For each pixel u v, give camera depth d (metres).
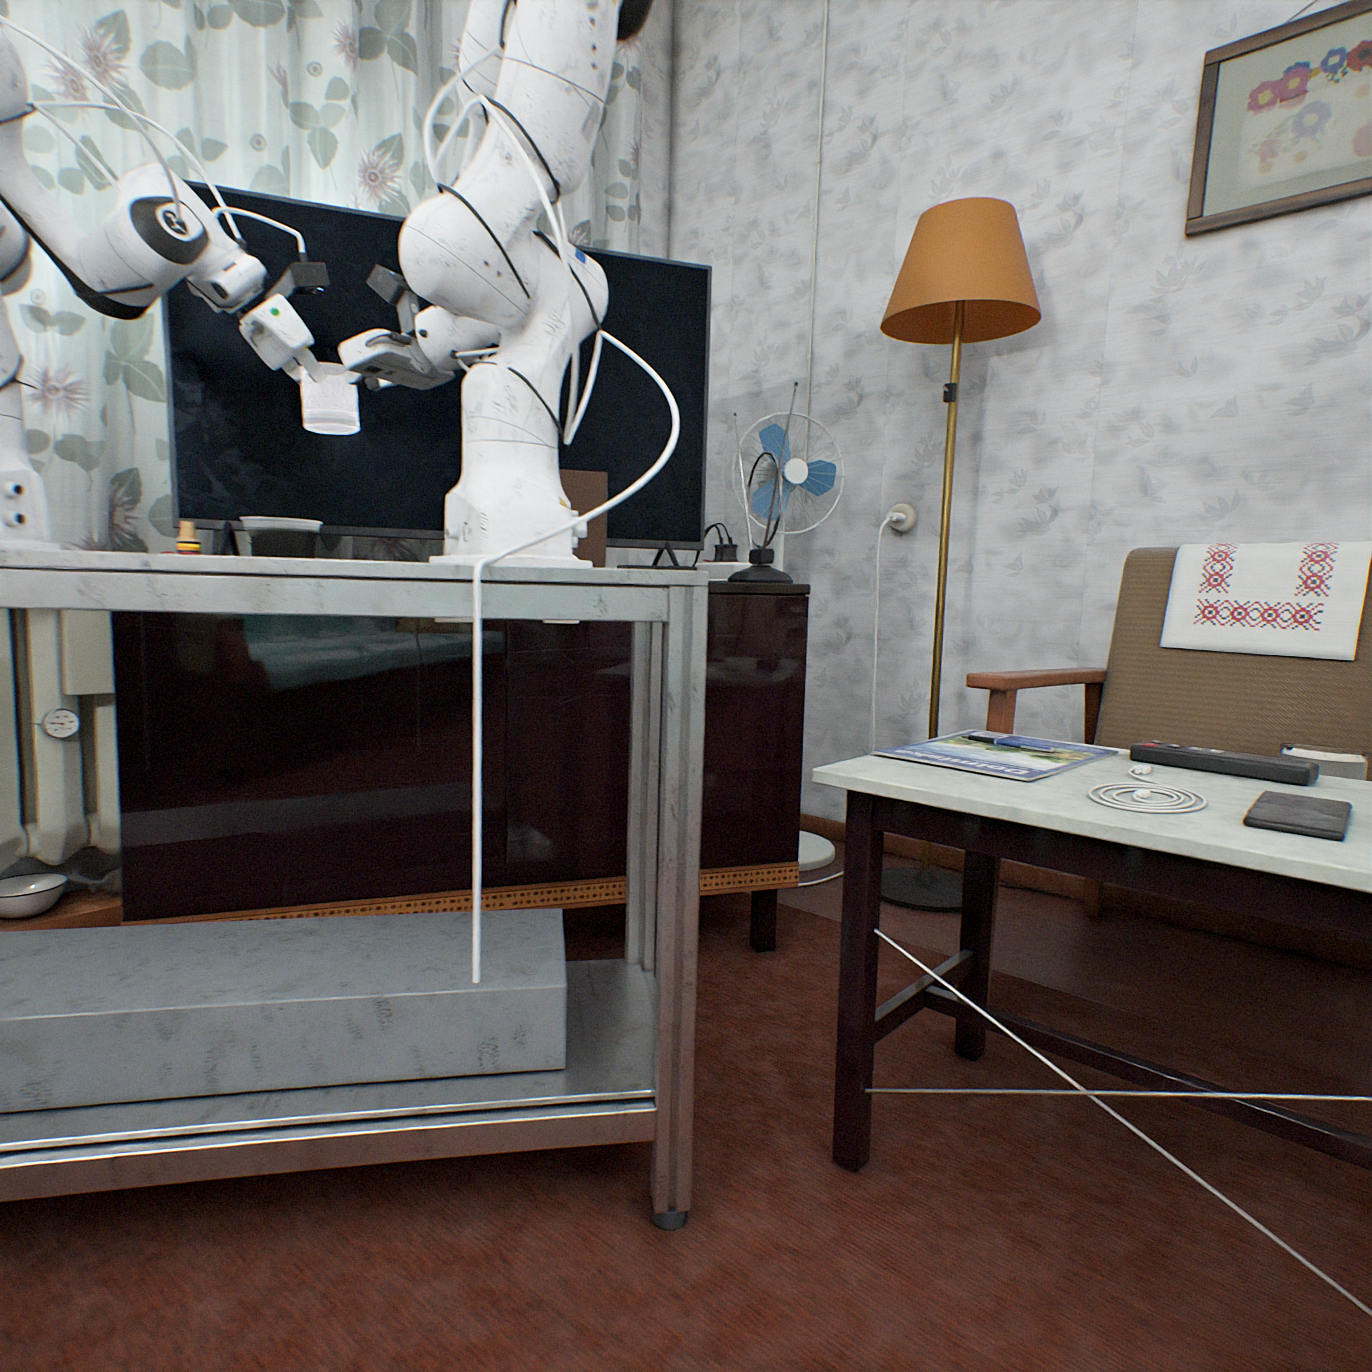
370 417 1.623
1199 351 1.899
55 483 1.553
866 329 2.390
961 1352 0.861
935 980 1.256
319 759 1.417
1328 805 0.916
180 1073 0.971
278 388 1.571
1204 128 1.857
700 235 2.732
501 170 0.951
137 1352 0.847
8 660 1.666
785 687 1.668
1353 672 1.590
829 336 2.464
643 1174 1.092
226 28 1.714
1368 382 1.728
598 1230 0.999
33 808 1.782
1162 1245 1.010
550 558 0.947
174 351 1.516
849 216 2.403
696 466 1.832
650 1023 1.150
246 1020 0.975
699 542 1.853
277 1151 0.925
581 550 1.662
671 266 1.769
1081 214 2.032
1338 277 1.748
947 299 1.849
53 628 1.701
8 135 1.132
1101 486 2.036
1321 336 1.769
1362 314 1.728
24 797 1.777
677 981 0.978
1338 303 1.750
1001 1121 1.223
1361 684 1.580
